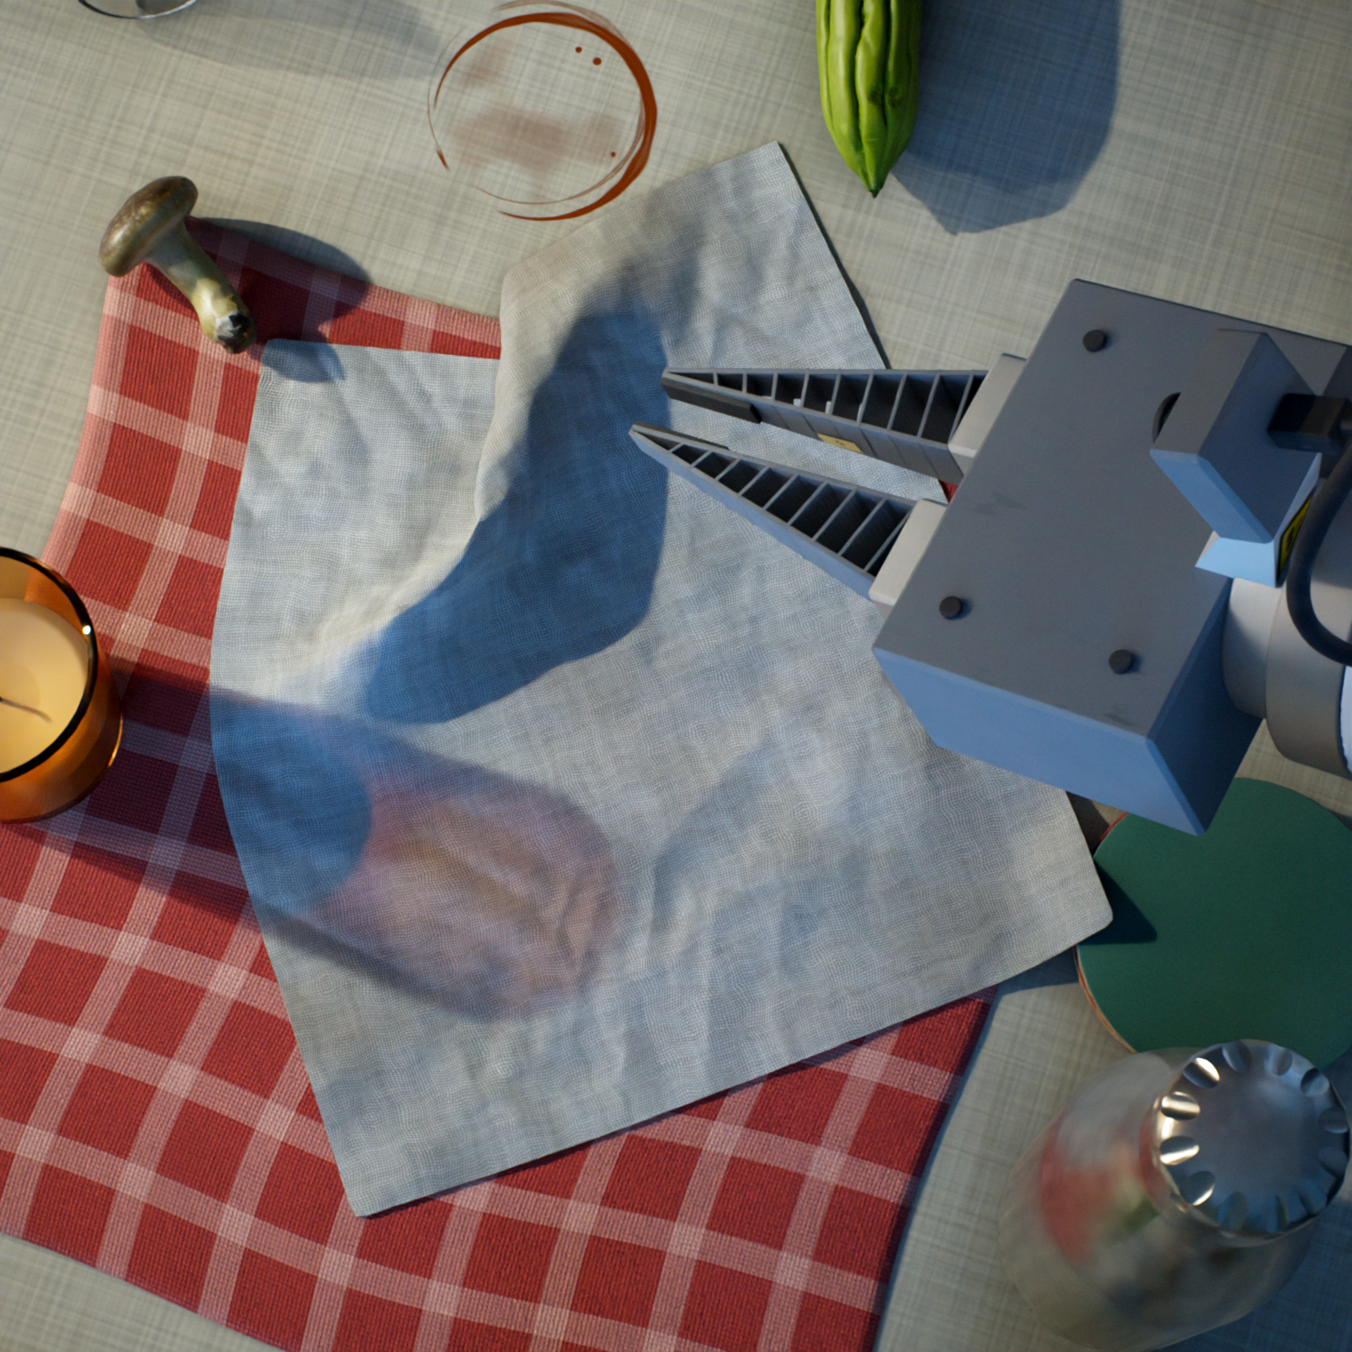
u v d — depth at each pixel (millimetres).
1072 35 1056
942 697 826
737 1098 969
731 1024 973
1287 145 1046
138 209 1008
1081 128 1048
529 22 1058
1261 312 1032
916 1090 969
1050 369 842
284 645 1002
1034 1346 951
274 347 1028
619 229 1035
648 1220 960
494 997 976
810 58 1055
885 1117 967
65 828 990
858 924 981
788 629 1004
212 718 998
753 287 1033
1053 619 806
